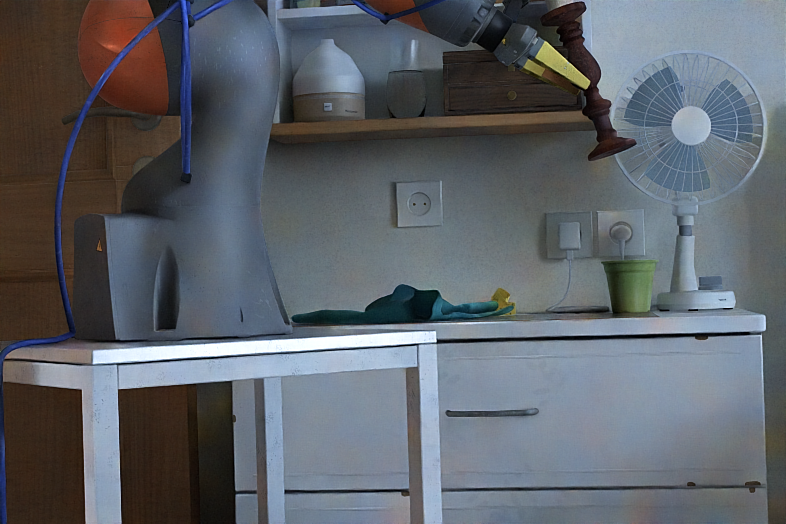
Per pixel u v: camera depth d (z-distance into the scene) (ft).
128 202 5.771
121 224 5.592
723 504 6.842
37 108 7.817
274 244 8.703
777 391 8.311
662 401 6.887
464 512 7.005
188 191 5.663
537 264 8.497
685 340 6.876
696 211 7.980
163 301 5.626
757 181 8.336
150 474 7.613
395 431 7.053
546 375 6.960
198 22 5.681
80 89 7.754
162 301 5.625
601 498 6.921
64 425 7.767
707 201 7.828
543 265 8.492
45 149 7.804
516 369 6.979
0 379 5.378
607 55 8.455
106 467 4.988
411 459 5.831
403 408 7.049
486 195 8.540
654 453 6.890
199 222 5.657
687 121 7.727
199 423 8.753
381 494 7.060
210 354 5.235
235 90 5.747
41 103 7.811
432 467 5.805
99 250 5.599
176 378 5.159
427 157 8.587
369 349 5.650
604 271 8.445
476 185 8.548
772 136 8.328
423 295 7.404
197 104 5.796
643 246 8.388
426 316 7.511
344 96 8.217
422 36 8.568
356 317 7.184
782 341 8.310
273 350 5.390
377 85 8.601
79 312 5.762
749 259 8.338
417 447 5.797
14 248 7.819
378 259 8.620
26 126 7.833
